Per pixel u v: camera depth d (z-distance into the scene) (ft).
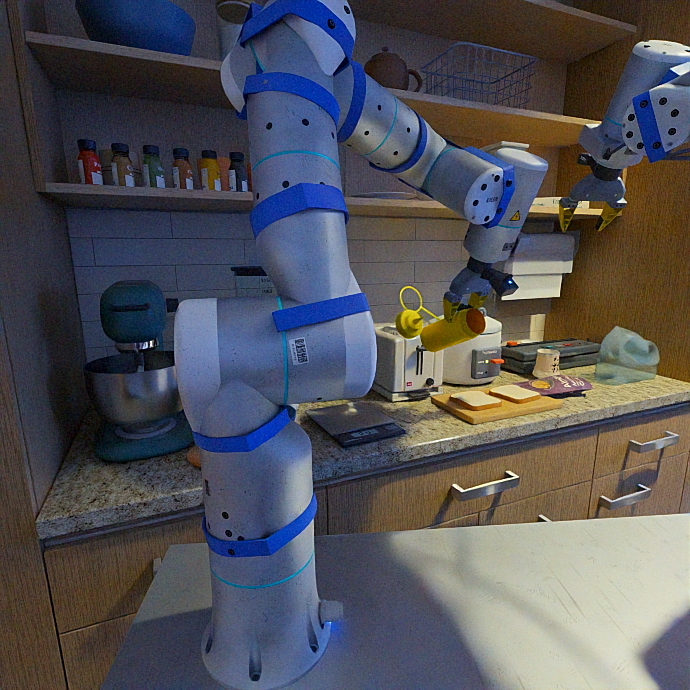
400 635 1.797
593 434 3.985
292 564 1.576
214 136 4.120
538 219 5.619
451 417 3.673
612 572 2.144
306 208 1.476
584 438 3.947
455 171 2.502
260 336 1.376
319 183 1.533
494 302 5.509
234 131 4.179
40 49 2.903
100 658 2.600
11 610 2.355
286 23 1.623
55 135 3.407
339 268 1.530
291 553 1.564
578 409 3.843
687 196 4.474
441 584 2.073
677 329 4.678
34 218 2.848
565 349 5.095
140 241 4.080
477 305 3.322
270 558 1.522
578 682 1.596
